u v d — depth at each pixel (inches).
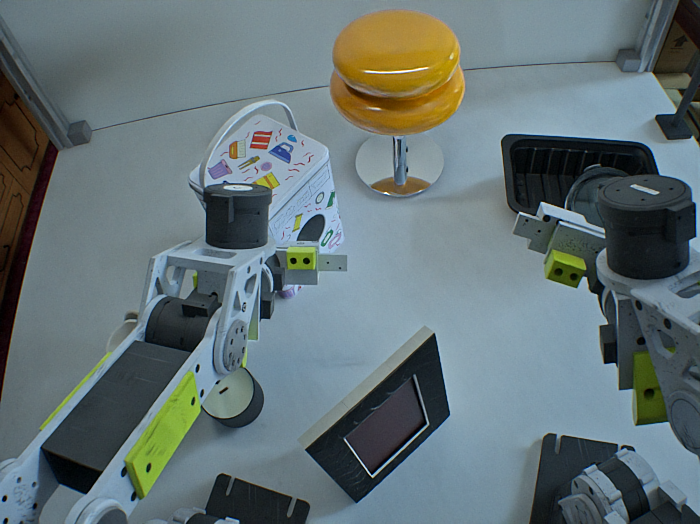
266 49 35.66
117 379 12.97
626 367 12.45
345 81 25.82
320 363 27.99
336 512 23.94
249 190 17.60
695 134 59.18
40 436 10.85
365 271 30.59
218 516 23.90
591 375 25.93
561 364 26.46
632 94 36.17
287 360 28.26
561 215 16.79
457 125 35.80
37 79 33.96
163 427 11.92
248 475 25.25
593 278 15.01
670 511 15.02
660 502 16.05
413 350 19.24
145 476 11.22
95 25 31.58
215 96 38.91
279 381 27.69
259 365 28.27
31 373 29.28
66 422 11.45
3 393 28.72
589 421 24.72
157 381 13.01
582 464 23.31
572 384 25.83
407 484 24.30
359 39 25.44
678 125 33.33
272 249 18.18
